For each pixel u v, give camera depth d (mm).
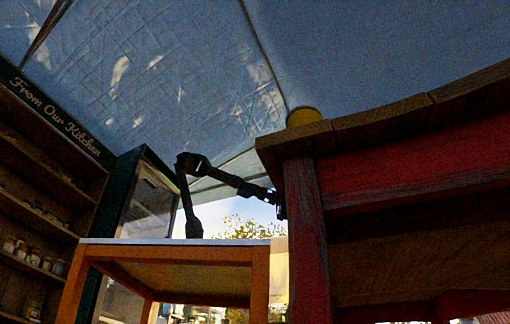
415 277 544
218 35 1802
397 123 307
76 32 1609
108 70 1914
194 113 2417
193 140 2685
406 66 1487
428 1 1233
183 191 854
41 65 1746
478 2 1198
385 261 486
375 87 1700
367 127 328
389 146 335
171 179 2369
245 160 2884
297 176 404
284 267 5452
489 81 253
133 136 2531
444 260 436
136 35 1712
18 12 1457
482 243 361
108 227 1792
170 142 2660
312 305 300
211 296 903
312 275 319
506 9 1196
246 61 2026
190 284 797
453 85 272
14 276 1563
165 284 844
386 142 341
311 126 382
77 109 2164
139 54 1849
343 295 756
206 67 2035
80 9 1500
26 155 1466
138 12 1573
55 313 1602
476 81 260
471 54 1349
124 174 2038
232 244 500
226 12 1655
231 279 693
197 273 687
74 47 1694
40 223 1618
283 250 3357
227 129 2637
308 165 400
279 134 416
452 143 283
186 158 875
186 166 915
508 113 267
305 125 391
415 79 1529
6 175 1581
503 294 666
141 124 2429
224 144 2796
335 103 2073
